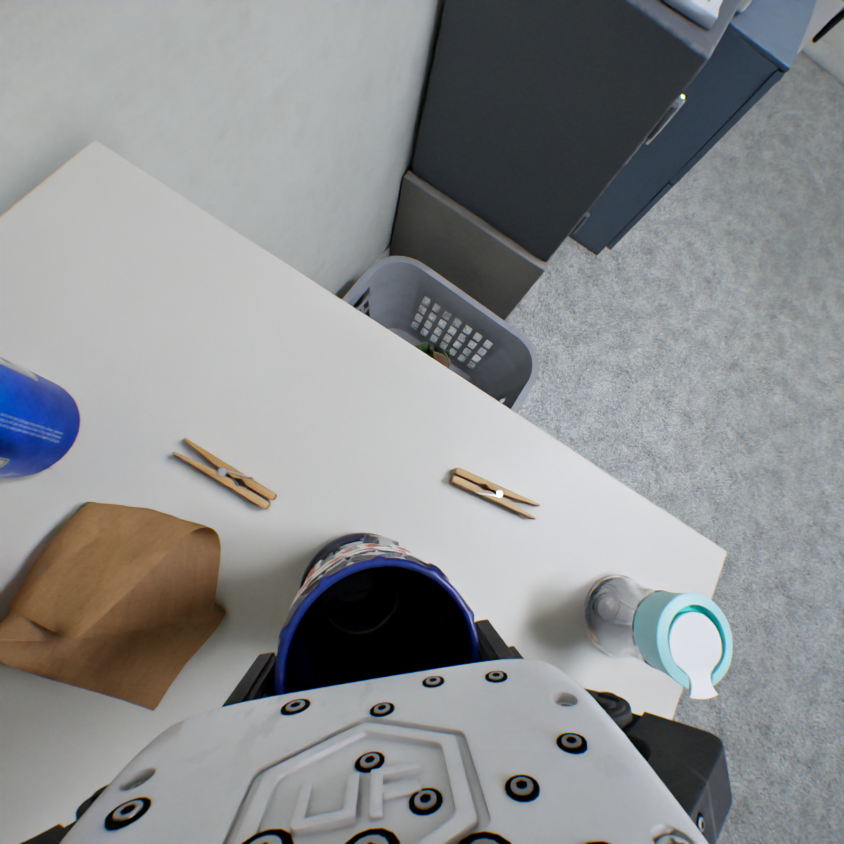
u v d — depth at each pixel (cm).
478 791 6.6
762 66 92.2
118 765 25.1
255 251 34.0
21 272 30.0
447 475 33.3
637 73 64.5
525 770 6.9
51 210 31.3
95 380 29.4
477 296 128.8
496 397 121.6
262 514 29.8
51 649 21.8
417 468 32.9
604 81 67.6
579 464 35.9
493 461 34.3
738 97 98.7
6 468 24.3
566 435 137.1
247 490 28.9
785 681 134.4
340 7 50.7
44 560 23.5
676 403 149.3
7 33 25.4
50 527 27.0
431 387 34.6
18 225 30.6
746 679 131.7
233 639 27.7
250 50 42.8
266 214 62.2
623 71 65.2
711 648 25.8
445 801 6.5
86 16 28.9
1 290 29.4
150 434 29.4
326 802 6.7
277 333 32.9
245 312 32.7
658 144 115.3
